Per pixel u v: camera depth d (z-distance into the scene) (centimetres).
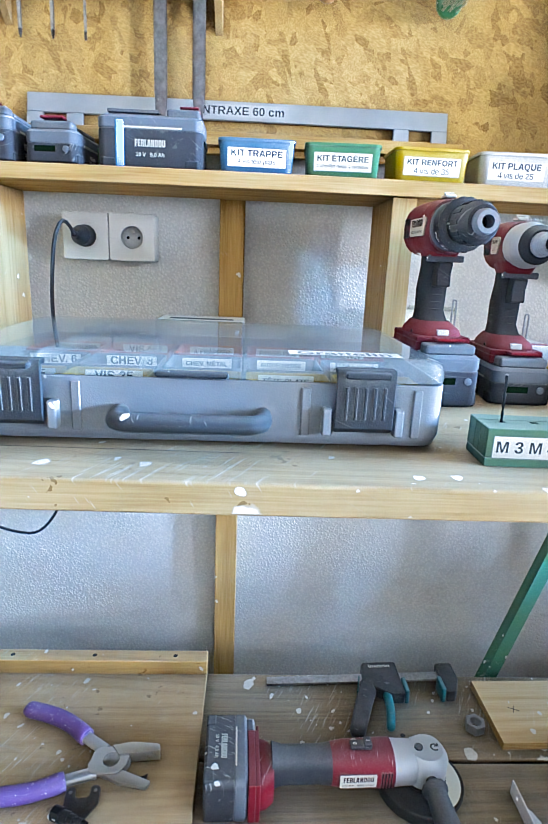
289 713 95.5
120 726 89.5
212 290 101.6
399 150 79.3
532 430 44.8
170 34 86.1
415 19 86.5
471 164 84.3
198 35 83.3
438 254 65.4
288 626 121.6
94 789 77.5
